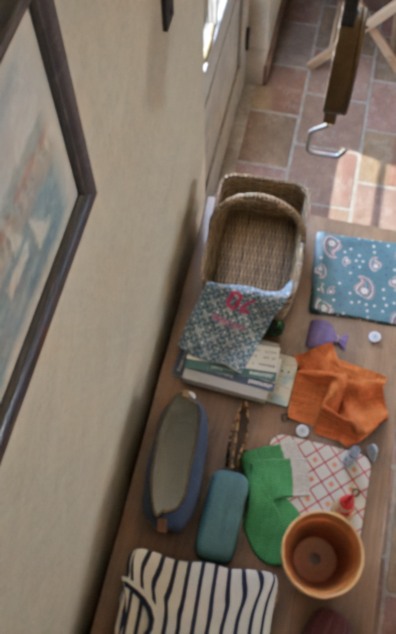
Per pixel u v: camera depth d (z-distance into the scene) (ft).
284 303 4.732
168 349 5.025
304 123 9.203
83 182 2.518
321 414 4.709
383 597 6.607
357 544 4.041
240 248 5.368
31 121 2.009
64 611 3.722
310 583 4.245
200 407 4.458
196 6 4.088
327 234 5.416
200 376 4.820
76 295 2.835
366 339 5.049
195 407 4.687
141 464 4.652
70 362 2.934
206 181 7.975
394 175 8.813
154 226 4.112
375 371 4.938
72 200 2.500
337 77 3.211
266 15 8.520
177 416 4.776
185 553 4.397
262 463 4.607
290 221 5.486
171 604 4.058
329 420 4.712
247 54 9.104
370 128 9.158
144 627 4.035
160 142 3.835
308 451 4.670
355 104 9.343
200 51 4.485
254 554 4.391
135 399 4.582
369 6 10.183
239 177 5.197
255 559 4.378
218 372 4.823
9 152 1.903
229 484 4.403
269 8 8.437
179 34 3.785
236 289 4.750
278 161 8.928
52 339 2.639
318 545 4.366
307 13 10.128
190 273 5.306
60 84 2.111
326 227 5.483
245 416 4.796
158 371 5.306
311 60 9.505
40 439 2.730
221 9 6.682
